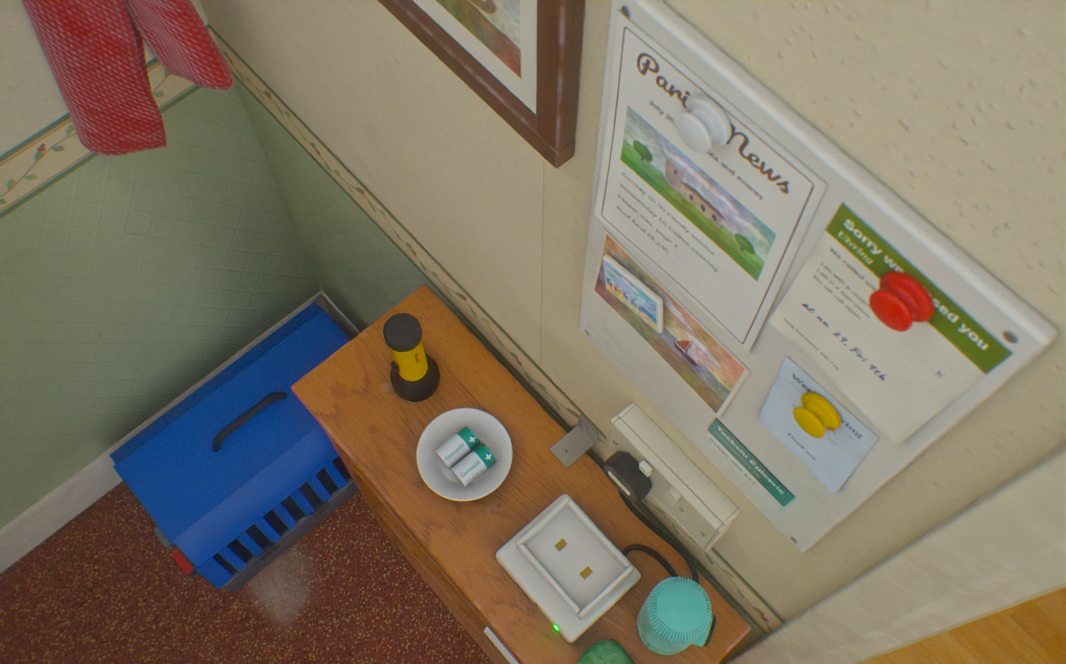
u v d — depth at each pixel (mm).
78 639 2013
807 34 472
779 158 530
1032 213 433
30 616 2031
